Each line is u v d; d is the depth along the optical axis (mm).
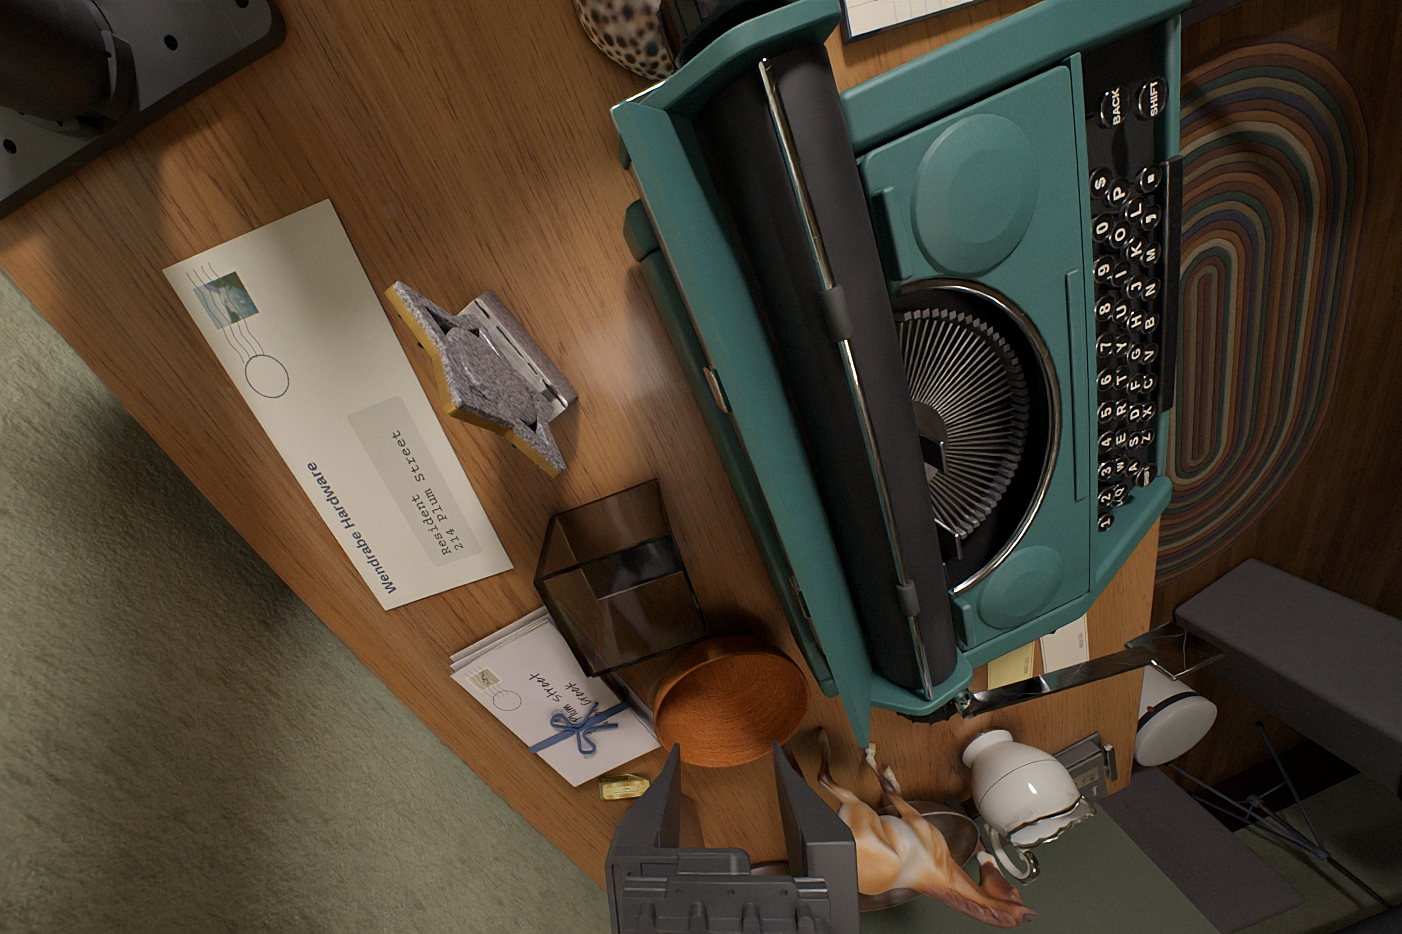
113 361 235
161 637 238
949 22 220
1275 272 1095
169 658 238
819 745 431
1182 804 1256
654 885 167
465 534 300
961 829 510
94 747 194
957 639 256
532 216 235
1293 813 2005
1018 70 148
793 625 289
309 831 266
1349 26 887
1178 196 214
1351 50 906
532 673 332
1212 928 466
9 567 191
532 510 300
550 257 244
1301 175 1002
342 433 265
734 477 237
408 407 264
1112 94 173
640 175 107
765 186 126
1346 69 916
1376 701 1105
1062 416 202
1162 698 1131
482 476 287
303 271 230
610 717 358
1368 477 1448
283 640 307
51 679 190
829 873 171
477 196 228
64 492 222
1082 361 192
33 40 149
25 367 226
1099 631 420
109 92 178
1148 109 191
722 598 346
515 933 380
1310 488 1430
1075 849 575
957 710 206
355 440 268
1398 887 1691
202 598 268
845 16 209
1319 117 952
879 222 161
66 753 184
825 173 122
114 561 232
